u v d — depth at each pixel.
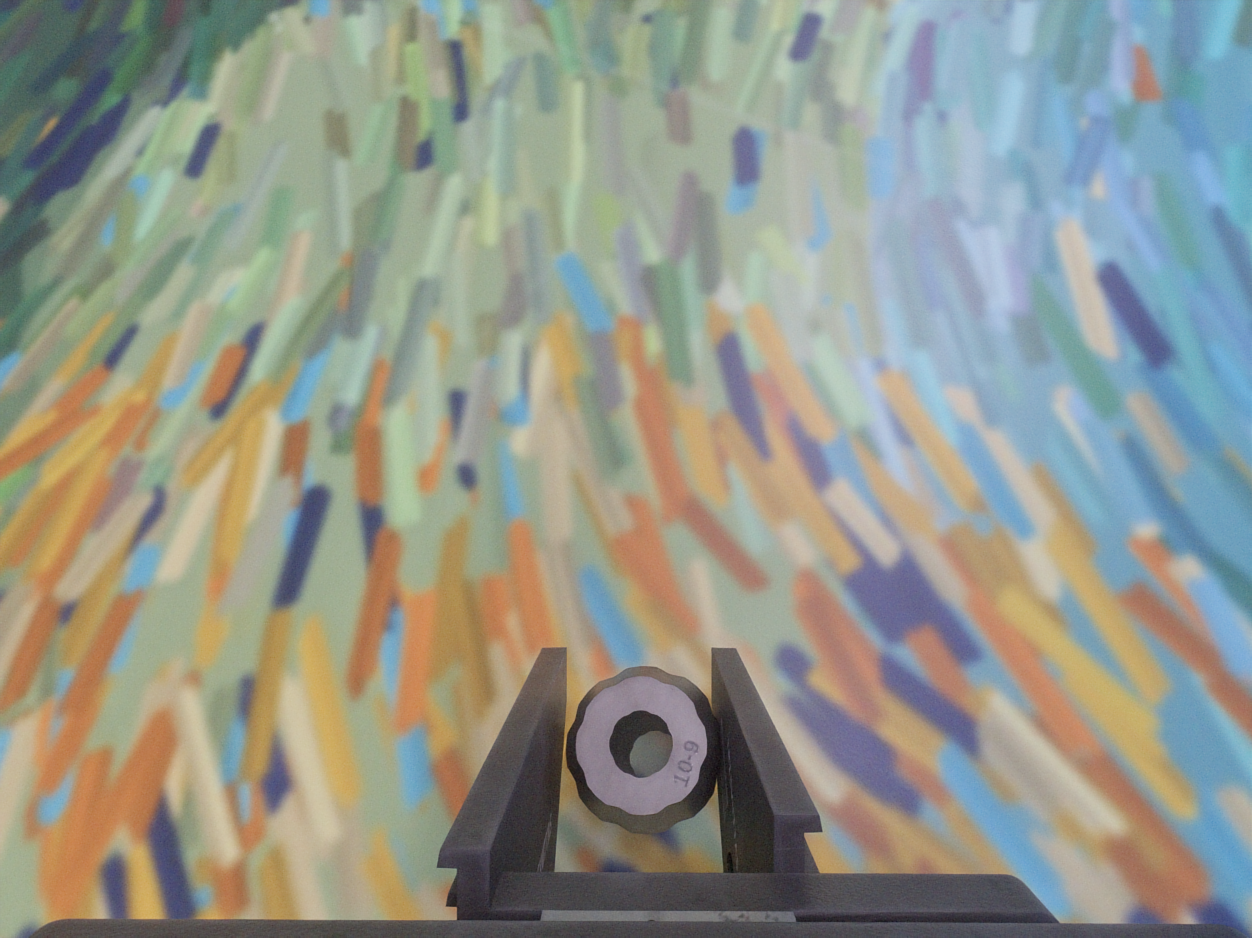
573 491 0.185
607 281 0.206
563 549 0.180
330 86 0.242
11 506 0.197
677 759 0.129
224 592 0.184
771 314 0.198
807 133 0.219
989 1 0.231
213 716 0.173
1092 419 0.181
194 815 0.166
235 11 0.258
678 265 0.206
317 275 0.215
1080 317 0.191
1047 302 0.193
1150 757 0.154
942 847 0.152
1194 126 0.208
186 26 0.257
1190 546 0.169
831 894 0.079
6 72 0.257
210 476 0.195
